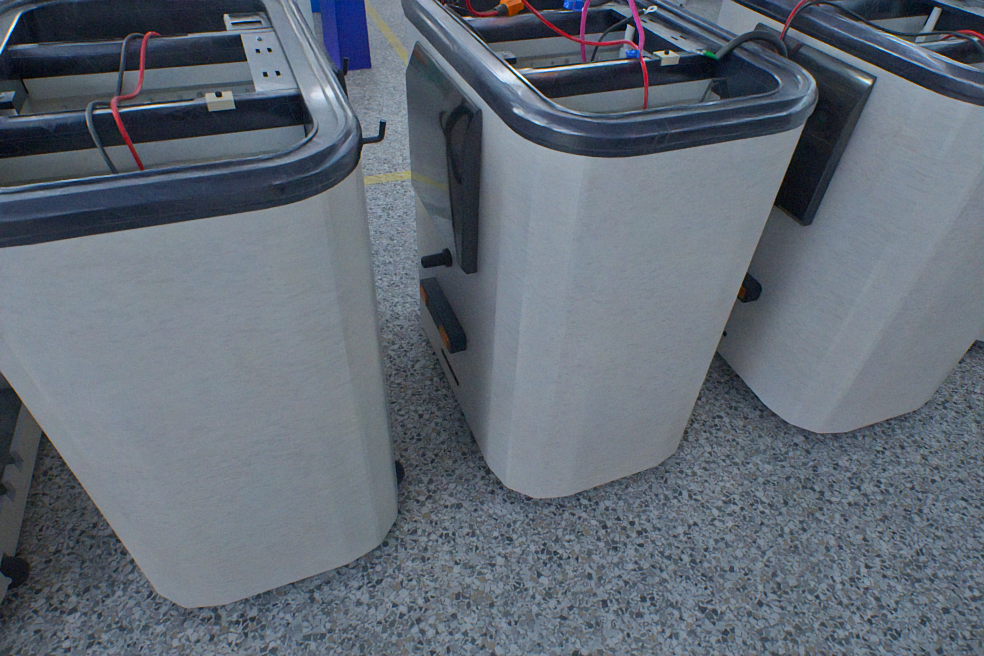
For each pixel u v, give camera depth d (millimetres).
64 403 600
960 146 814
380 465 883
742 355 1271
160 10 899
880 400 1151
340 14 2437
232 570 857
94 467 669
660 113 659
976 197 847
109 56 771
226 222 531
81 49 756
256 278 577
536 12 893
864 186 929
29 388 596
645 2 980
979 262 944
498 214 768
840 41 917
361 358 728
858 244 964
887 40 857
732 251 800
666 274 780
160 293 551
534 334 820
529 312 799
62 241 492
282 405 692
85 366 572
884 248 933
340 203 591
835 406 1136
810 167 984
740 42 803
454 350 1047
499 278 820
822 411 1154
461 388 1159
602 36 930
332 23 2515
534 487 1036
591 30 975
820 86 941
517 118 653
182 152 665
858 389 1107
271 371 655
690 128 641
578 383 869
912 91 834
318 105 639
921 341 1051
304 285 607
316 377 688
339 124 595
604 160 640
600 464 1034
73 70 767
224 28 942
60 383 582
